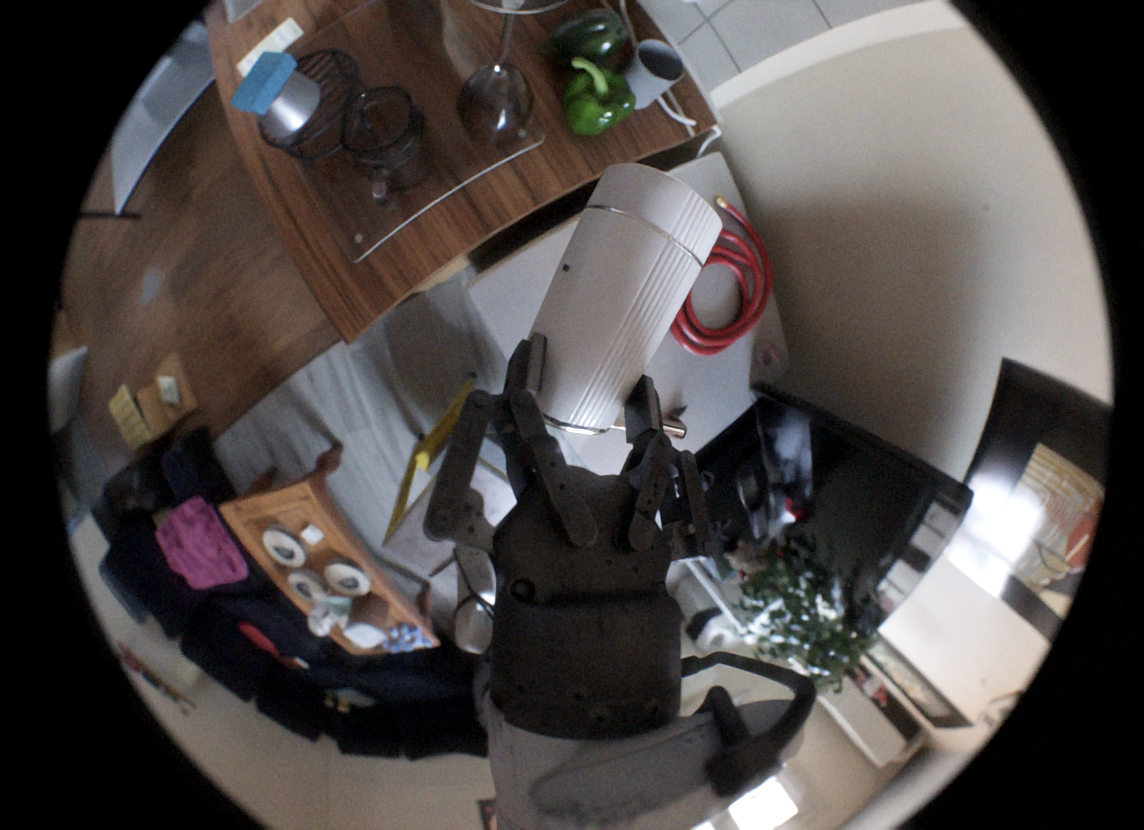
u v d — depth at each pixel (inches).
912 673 21.59
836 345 23.14
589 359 6.07
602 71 10.18
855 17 3.04
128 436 19.12
